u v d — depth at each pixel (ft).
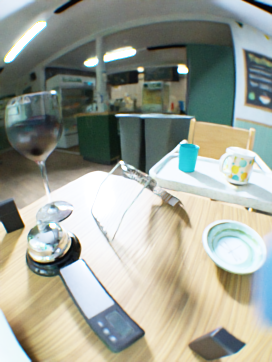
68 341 0.275
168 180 1.205
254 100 4.276
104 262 0.584
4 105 12.318
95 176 1.354
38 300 0.392
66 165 8.840
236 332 0.251
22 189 6.160
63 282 0.436
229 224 0.667
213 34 5.163
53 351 0.216
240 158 1.076
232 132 2.241
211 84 5.328
